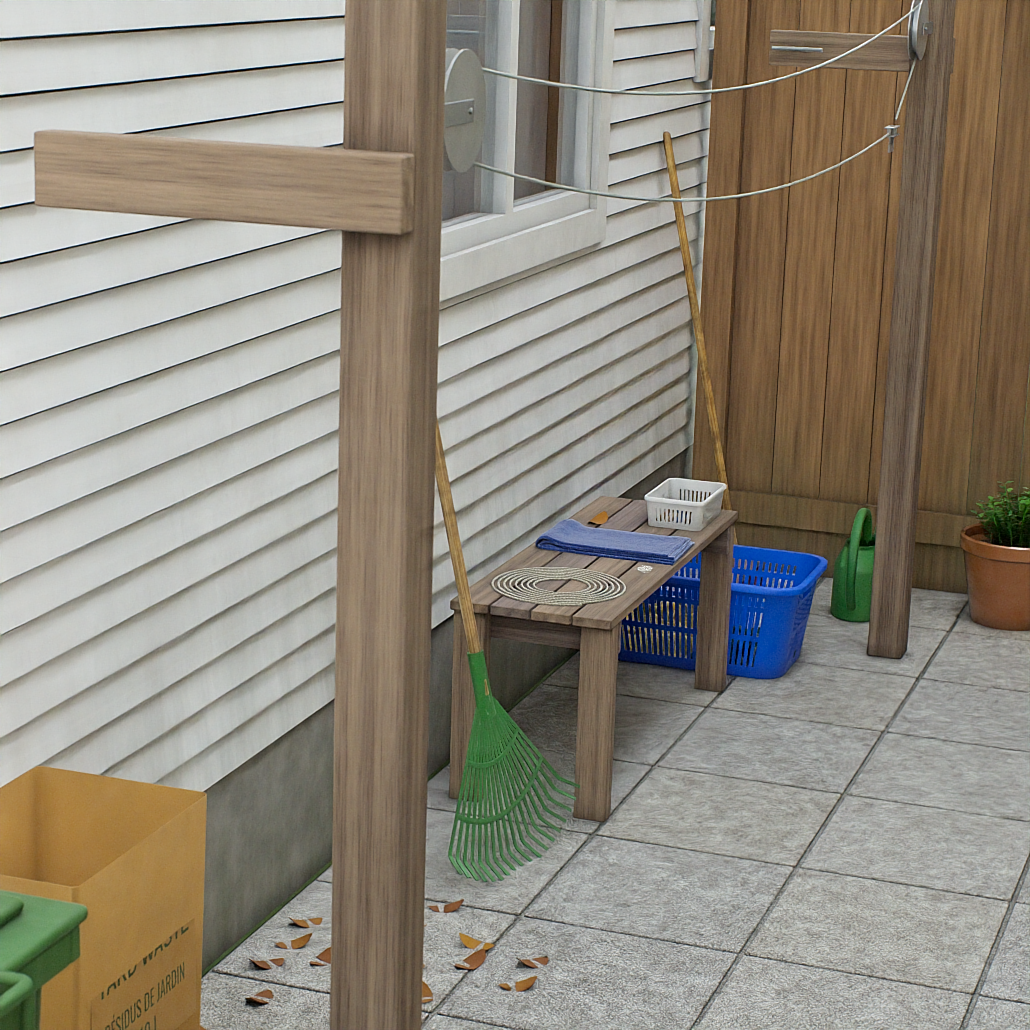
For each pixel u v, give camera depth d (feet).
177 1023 11.254
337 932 9.680
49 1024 10.377
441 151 9.086
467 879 15.631
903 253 19.858
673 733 18.570
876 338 22.522
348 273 9.037
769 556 20.821
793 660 20.383
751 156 22.553
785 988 14.184
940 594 22.701
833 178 22.335
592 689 16.495
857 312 22.529
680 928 14.979
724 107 22.414
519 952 14.556
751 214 22.674
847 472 22.897
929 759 18.178
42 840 11.662
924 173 19.658
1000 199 21.870
